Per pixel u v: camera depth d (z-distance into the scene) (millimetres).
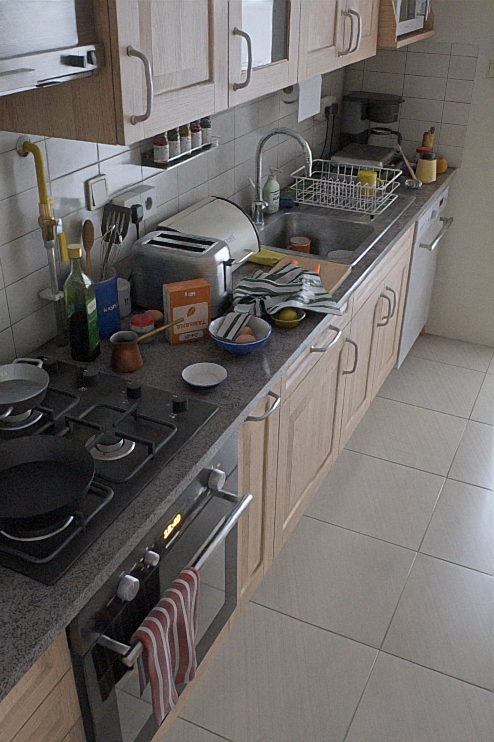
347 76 3450
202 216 2250
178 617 1378
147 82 1364
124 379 1703
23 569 1181
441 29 3182
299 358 2001
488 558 2460
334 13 2276
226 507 1669
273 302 2043
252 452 1821
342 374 2463
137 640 1281
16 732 1119
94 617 1213
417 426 3137
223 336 1839
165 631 1333
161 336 1904
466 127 3321
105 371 1745
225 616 1850
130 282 2164
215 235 2212
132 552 1287
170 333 1849
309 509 2666
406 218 2765
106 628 1266
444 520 2623
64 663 1207
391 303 2930
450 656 2113
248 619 2224
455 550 2492
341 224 2740
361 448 2994
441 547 2504
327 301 2051
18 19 1151
